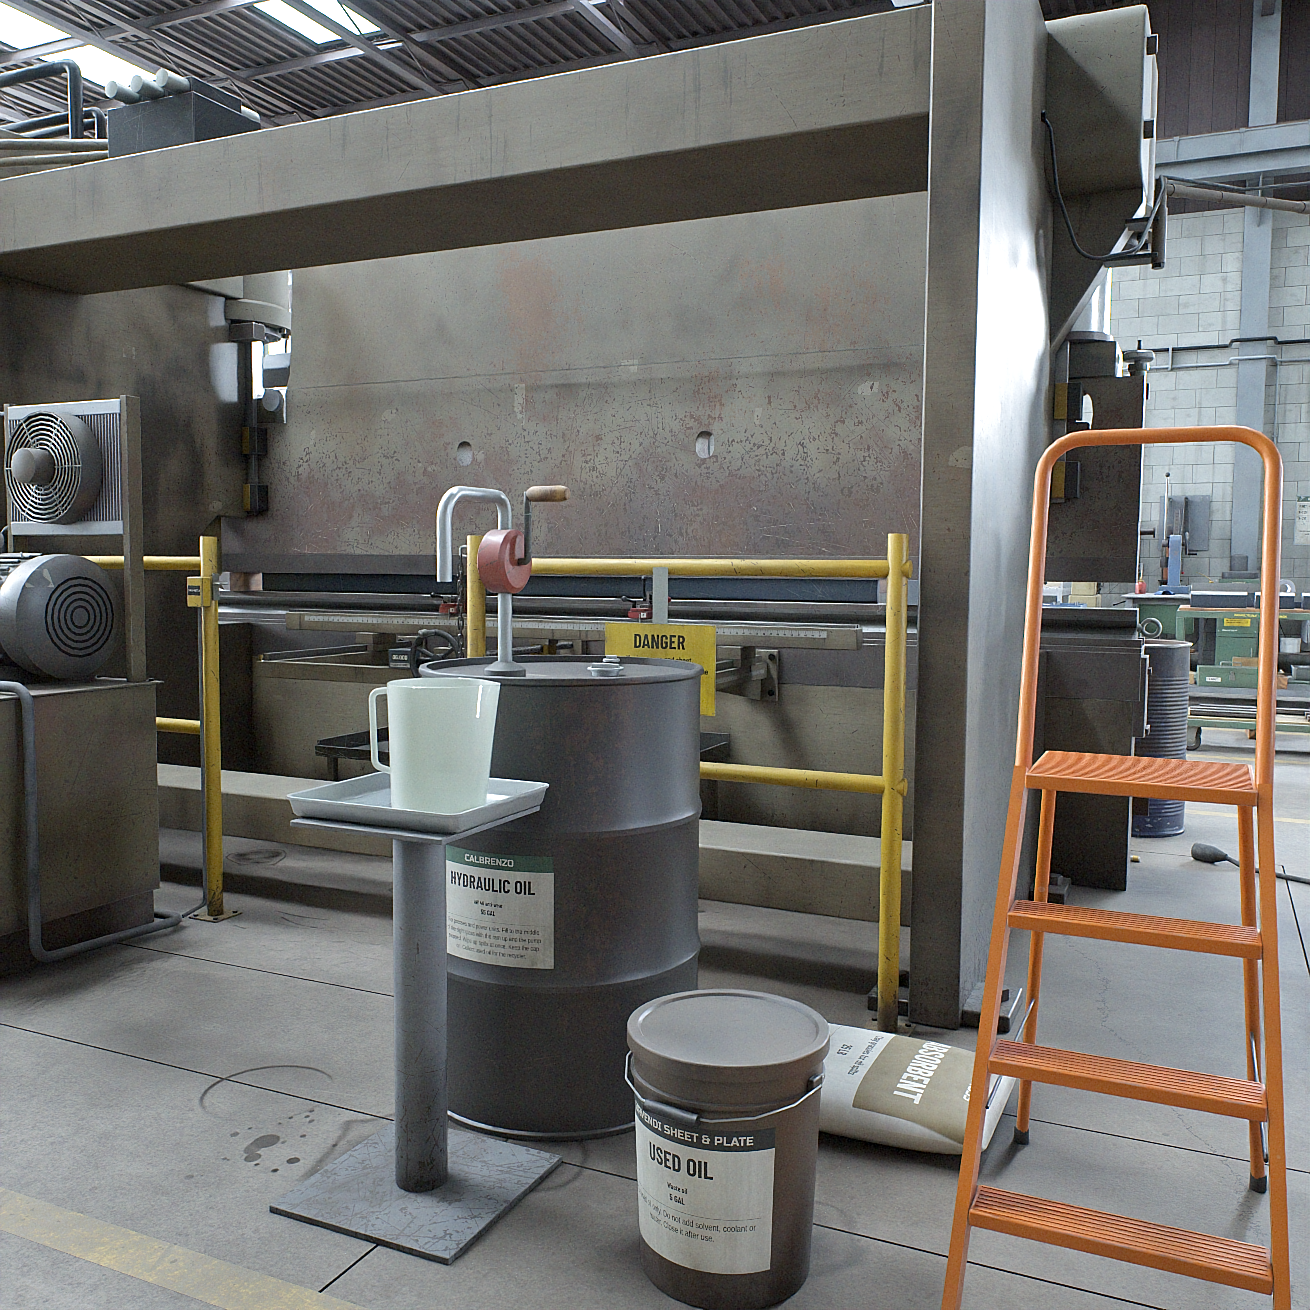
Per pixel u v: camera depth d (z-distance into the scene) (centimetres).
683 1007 193.0
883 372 430.8
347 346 529.6
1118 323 1330.3
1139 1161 219.8
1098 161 352.9
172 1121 232.5
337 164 346.0
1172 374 1310.5
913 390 426.7
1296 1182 212.7
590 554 485.2
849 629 408.9
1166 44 1305.6
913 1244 192.2
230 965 322.9
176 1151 220.7
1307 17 1248.8
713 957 332.6
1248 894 192.0
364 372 526.6
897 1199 205.9
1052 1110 240.2
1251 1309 176.0
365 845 363.2
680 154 303.5
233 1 1319.1
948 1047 245.9
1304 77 1253.2
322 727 545.6
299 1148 222.2
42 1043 269.7
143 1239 191.8
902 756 274.4
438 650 405.4
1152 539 1329.2
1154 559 1329.6
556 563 307.9
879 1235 194.7
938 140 270.0
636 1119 183.3
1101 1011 294.2
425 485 516.8
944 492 274.2
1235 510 1265.8
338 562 539.1
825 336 438.9
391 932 352.9
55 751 316.6
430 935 202.2
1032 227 341.7
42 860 314.3
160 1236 192.8
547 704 220.0
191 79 381.3
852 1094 225.1
